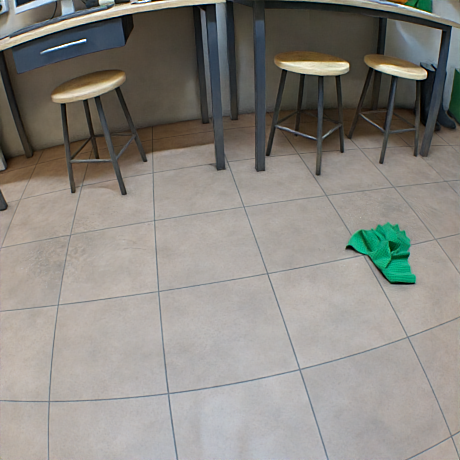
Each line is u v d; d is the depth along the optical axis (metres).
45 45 0.954
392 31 1.631
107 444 0.687
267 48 1.662
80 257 1.147
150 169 1.527
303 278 1.037
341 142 1.527
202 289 1.028
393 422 0.682
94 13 0.994
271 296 0.996
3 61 1.332
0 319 0.953
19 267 1.123
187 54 1.622
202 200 1.338
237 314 0.958
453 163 1.510
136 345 0.895
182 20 1.487
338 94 1.359
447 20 1.009
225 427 0.723
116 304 0.998
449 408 0.674
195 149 1.634
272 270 1.068
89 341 0.904
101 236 1.220
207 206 1.310
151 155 1.620
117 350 0.884
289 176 1.431
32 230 1.271
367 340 0.863
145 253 1.147
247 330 0.918
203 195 1.361
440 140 1.695
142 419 0.740
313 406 0.745
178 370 0.839
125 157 1.626
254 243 1.156
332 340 0.875
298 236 1.170
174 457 0.669
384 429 0.673
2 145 1.717
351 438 0.671
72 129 1.775
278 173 1.450
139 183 1.451
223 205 1.309
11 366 0.830
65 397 0.774
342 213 1.246
